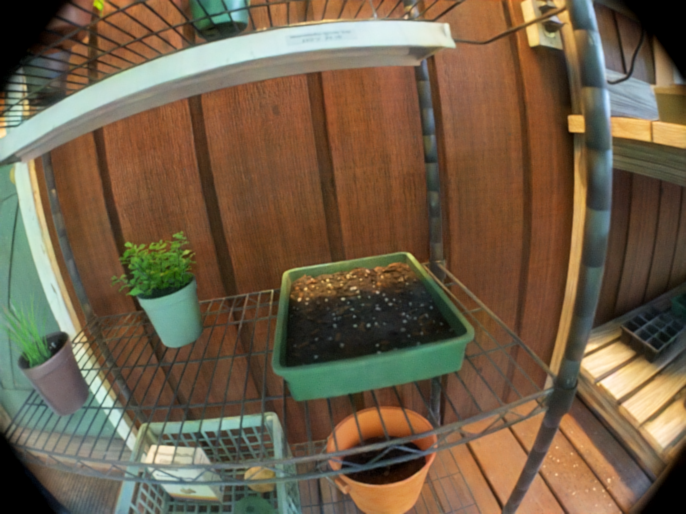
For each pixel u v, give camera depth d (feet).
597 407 2.170
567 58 1.823
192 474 1.801
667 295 2.883
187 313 1.518
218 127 1.822
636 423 1.623
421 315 1.322
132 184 1.837
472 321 2.580
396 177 2.096
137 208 1.896
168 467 0.853
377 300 1.469
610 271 2.707
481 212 2.268
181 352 2.296
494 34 1.817
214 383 2.430
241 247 2.102
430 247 2.148
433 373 1.146
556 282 2.605
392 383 1.139
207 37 1.234
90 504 2.032
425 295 1.486
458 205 2.225
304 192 2.045
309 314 1.426
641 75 2.013
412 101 1.937
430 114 1.813
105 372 2.264
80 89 1.176
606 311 2.893
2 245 2.047
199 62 0.899
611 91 1.902
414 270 1.712
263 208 2.040
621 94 1.919
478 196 2.223
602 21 1.792
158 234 1.981
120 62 1.530
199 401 2.475
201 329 1.638
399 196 2.142
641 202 2.504
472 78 1.925
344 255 2.233
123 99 1.046
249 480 0.908
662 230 2.704
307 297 1.566
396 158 2.054
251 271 2.167
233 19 1.111
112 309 2.095
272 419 2.156
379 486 1.533
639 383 1.922
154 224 1.954
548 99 2.029
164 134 1.773
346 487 1.660
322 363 1.054
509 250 2.411
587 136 0.687
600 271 0.781
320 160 2.026
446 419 2.959
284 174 1.988
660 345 2.035
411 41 0.960
